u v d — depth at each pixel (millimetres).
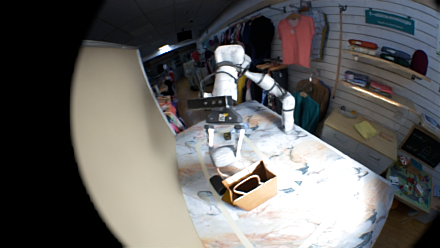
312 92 1483
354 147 940
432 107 364
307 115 1420
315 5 935
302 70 1577
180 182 597
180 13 1562
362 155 883
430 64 285
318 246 270
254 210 487
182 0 1078
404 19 326
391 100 627
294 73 1715
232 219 436
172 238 161
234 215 457
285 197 543
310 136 927
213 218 427
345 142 1014
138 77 512
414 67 394
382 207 312
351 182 532
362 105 1092
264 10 1489
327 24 981
